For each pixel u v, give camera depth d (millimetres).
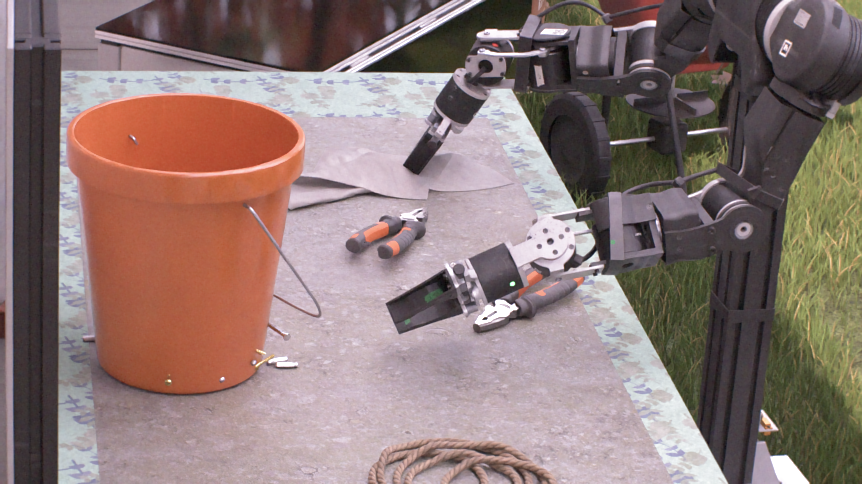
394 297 3096
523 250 2869
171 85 3765
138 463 2655
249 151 2897
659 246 2888
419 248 3243
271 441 2722
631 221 2887
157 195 2675
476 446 2720
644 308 5065
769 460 3219
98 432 2714
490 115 3729
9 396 2224
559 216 2904
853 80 2839
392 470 2679
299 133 2802
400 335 2995
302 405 2807
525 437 2769
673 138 5389
